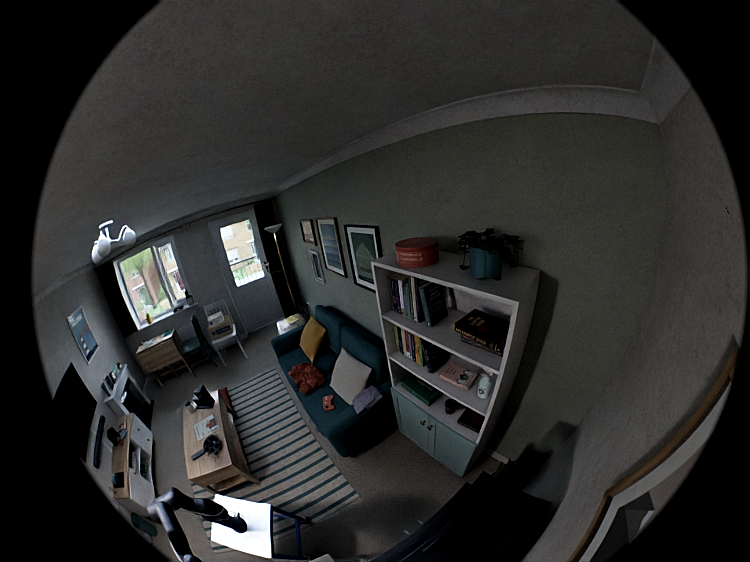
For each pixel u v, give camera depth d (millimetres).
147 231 1757
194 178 870
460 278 751
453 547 266
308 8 140
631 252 423
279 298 3582
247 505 588
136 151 267
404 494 1103
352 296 2090
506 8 128
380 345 1767
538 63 283
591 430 480
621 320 494
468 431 980
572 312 665
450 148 844
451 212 974
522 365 916
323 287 2659
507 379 777
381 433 1546
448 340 897
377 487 1178
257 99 406
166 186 728
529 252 752
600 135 375
